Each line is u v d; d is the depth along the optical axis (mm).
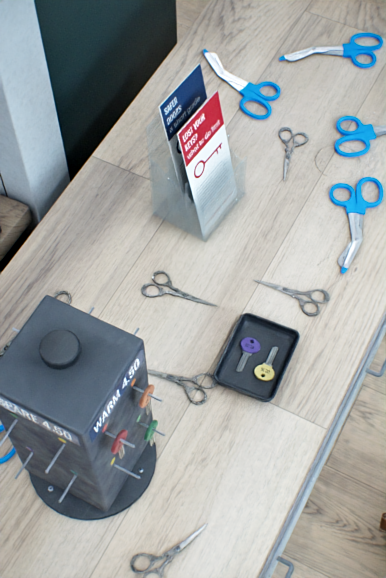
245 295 1257
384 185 1363
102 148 1405
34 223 1471
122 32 1628
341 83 1480
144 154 1398
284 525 1079
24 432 940
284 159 1392
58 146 1404
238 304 1249
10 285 1267
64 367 852
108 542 1069
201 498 1098
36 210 1430
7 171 1371
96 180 1370
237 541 1070
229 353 1201
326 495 2040
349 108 1449
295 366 1196
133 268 1282
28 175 1353
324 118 1438
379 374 1901
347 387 1179
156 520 1084
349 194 1354
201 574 1049
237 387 1175
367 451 2097
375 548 1974
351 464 2080
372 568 1951
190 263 1287
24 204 1421
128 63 1708
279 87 1467
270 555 1060
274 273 1277
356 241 1300
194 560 1058
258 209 1339
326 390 1177
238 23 1559
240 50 1523
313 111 1446
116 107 1742
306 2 1588
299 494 1100
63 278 1273
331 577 1941
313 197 1351
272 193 1355
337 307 1246
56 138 1387
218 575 1048
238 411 1161
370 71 1495
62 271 1280
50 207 1470
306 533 1993
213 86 1477
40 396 863
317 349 1210
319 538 1987
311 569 1950
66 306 918
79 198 1351
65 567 1054
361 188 1360
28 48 1200
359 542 1982
